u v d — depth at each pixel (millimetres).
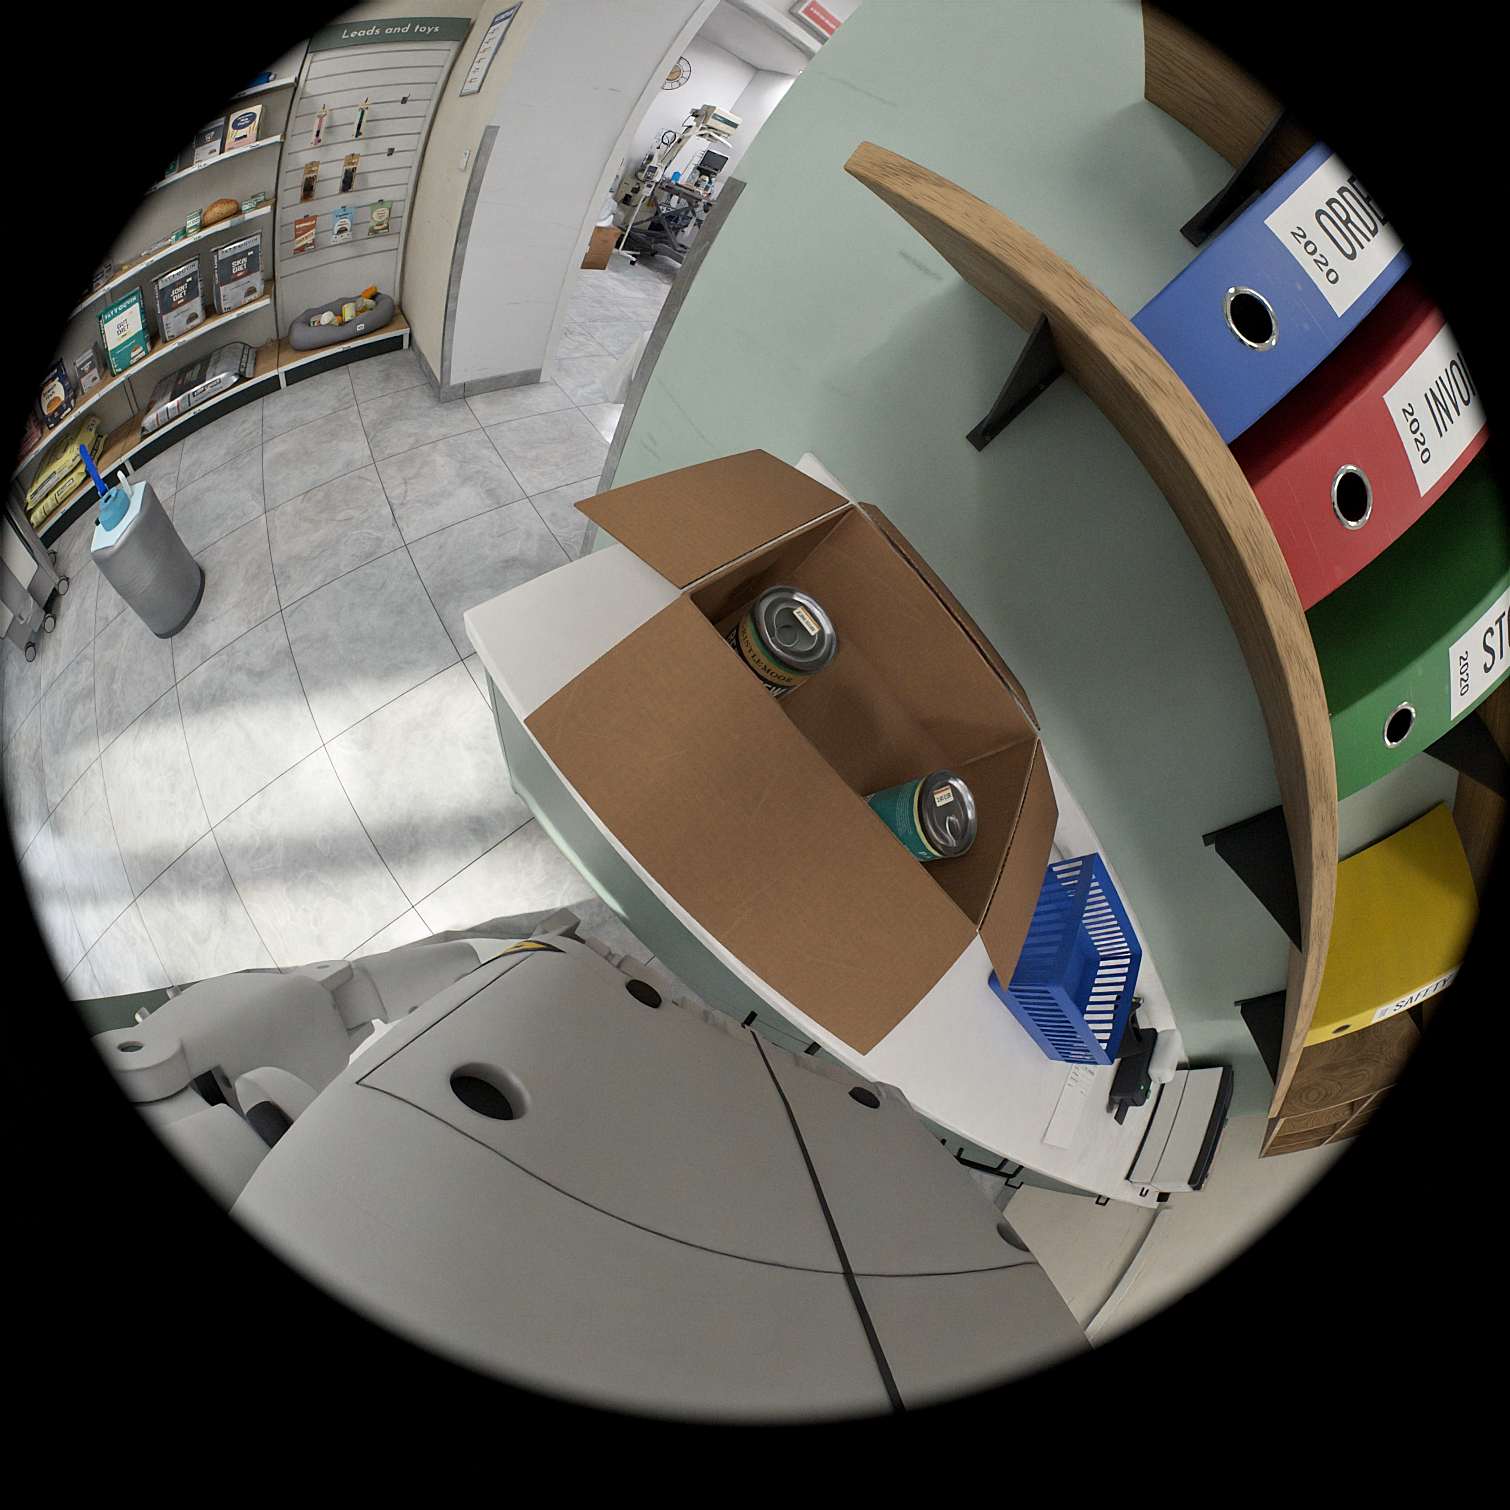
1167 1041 371
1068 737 506
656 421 718
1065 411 339
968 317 348
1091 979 448
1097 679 447
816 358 487
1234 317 89
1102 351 128
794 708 435
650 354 643
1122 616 395
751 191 378
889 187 136
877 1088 57
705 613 359
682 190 2494
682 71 1563
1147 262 184
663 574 279
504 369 1529
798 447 577
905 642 474
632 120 701
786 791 252
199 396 524
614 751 236
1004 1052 349
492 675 334
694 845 233
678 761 243
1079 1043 311
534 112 490
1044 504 407
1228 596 224
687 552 299
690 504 341
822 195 340
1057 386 331
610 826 225
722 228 437
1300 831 149
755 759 253
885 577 449
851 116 240
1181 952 449
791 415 556
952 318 360
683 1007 59
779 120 280
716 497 359
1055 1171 252
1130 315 234
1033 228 240
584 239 1159
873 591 467
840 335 450
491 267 1019
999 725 444
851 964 233
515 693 315
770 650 310
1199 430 113
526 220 921
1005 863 307
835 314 437
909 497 513
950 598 470
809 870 243
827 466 565
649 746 241
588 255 2556
